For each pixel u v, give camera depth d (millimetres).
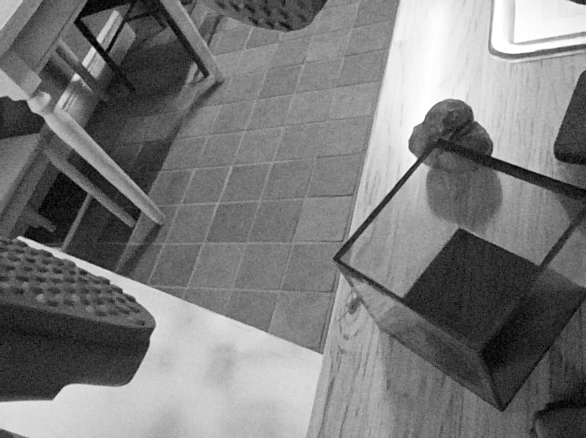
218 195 1801
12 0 1357
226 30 2379
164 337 492
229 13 110
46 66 2258
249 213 1695
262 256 1576
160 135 2131
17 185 1484
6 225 1465
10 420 511
